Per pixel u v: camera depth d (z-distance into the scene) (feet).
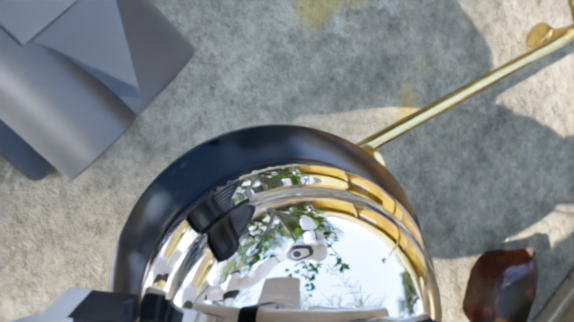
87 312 0.352
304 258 0.349
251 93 0.855
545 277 1.085
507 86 1.034
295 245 0.352
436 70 0.976
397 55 0.946
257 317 0.341
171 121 0.812
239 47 0.845
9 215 0.742
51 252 0.762
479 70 1.009
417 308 0.375
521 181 1.054
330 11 0.898
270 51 0.863
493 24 1.017
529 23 1.046
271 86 0.866
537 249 1.075
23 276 0.751
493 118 1.025
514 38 1.035
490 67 1.018
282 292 0.343
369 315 0.353
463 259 1.011
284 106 0.875
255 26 0.853
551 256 1.089
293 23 0.875
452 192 0.997
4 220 0.740
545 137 1.072
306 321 0.342
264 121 0.864
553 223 1.087
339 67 0.907
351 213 0.373
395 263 0.370
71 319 0.341
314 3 0.887
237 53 0.844
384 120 0.942
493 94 1.023
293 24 0.875
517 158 1.049
